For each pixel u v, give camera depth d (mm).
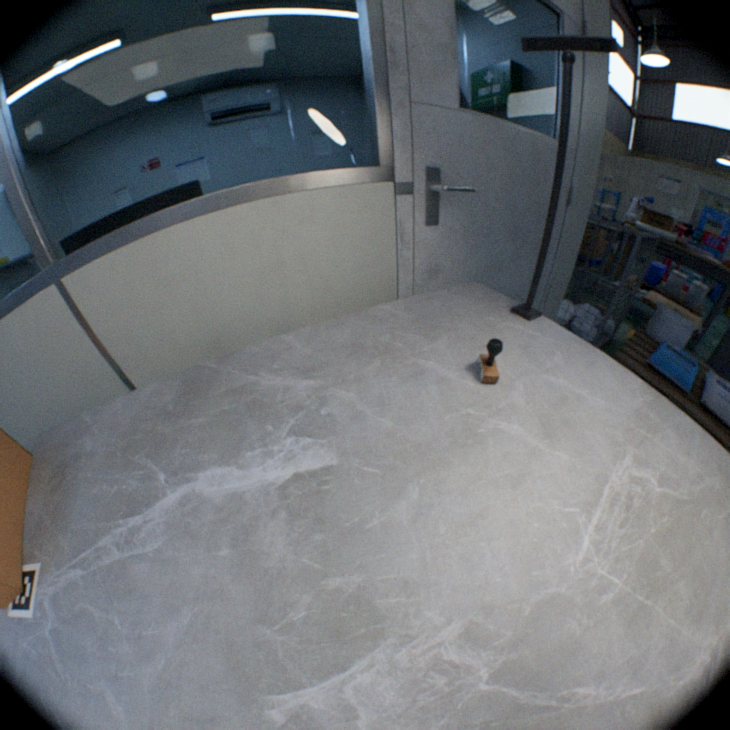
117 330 452
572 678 83
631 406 290
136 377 541
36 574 128
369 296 715
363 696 109
